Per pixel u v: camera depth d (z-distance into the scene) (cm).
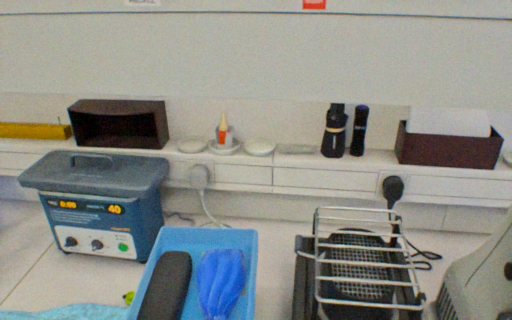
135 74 45.4
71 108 73.5
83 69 45.9
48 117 82.1
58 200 68.7
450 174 69.5
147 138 79.8
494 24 37.6
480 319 46.4
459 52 39.4
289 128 76.3
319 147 76.5
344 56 41.3
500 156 72.8
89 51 44.6
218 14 40.7
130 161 72.6
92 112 73.2
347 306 43.8
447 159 68.3
